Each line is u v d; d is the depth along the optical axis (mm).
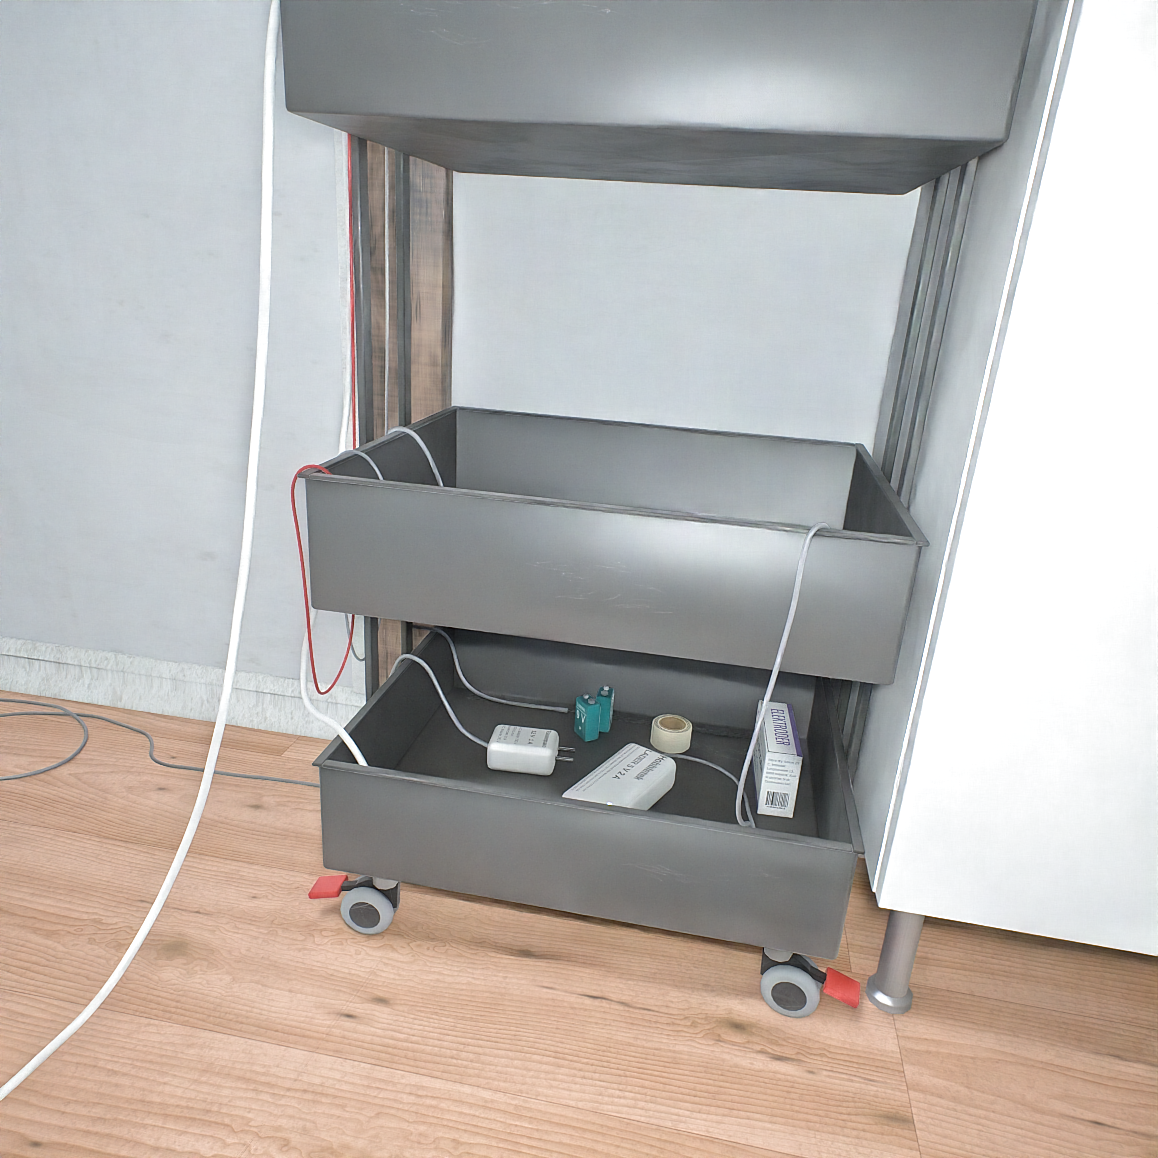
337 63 534
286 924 813
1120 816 589
